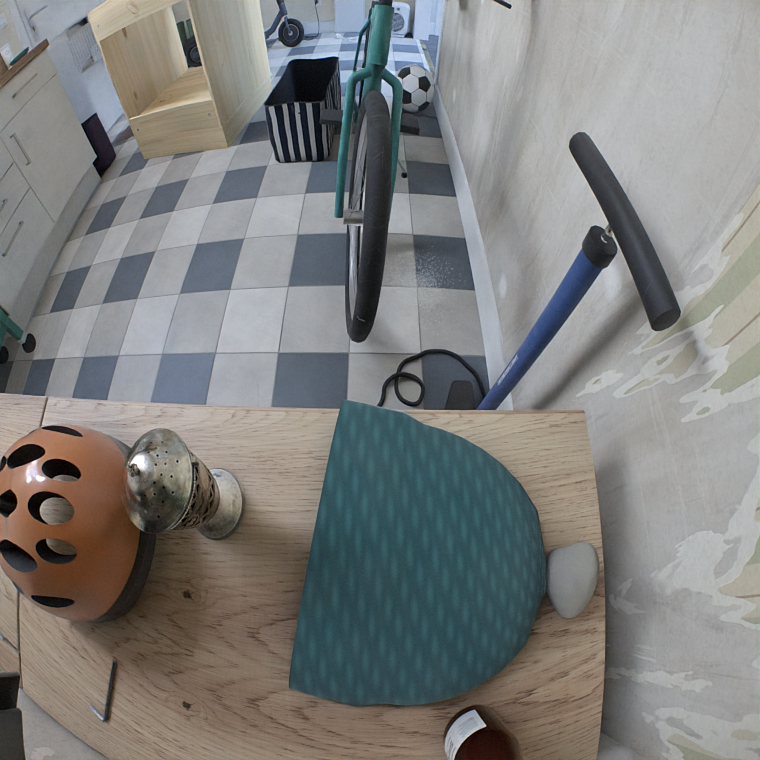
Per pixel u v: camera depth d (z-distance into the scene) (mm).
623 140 284
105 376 843
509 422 304
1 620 189
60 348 887
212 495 221
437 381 838
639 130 250
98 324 919
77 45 978
